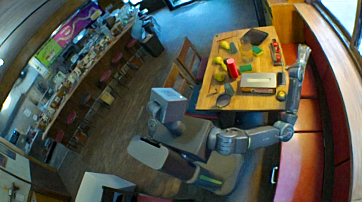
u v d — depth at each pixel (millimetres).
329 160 556
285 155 783
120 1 6930
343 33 468
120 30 3309
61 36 3384
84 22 3982
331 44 531
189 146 598
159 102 523
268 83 826
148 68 3297
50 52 3138
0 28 712
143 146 533
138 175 1761
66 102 2815
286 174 704
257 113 1489
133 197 1576
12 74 1876
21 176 1349
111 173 1988
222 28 2862
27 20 1303
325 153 602
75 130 3079
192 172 619
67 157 2940
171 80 1384
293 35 1244
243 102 924
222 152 567
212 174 814
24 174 1488
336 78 442
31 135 3042
